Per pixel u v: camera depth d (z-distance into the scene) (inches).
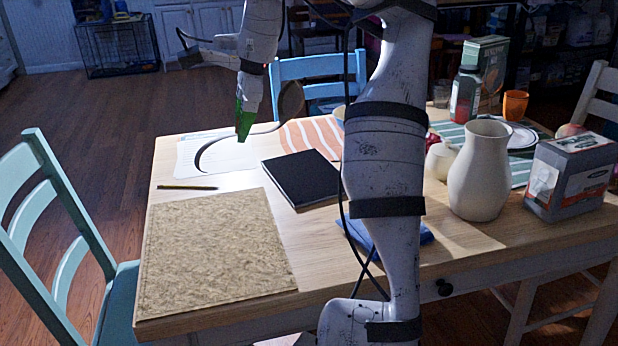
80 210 46.43
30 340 64.37
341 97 131.84
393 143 17.41
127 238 85.74
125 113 146.30
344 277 31.72
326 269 32.53
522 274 38.49
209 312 29.25
